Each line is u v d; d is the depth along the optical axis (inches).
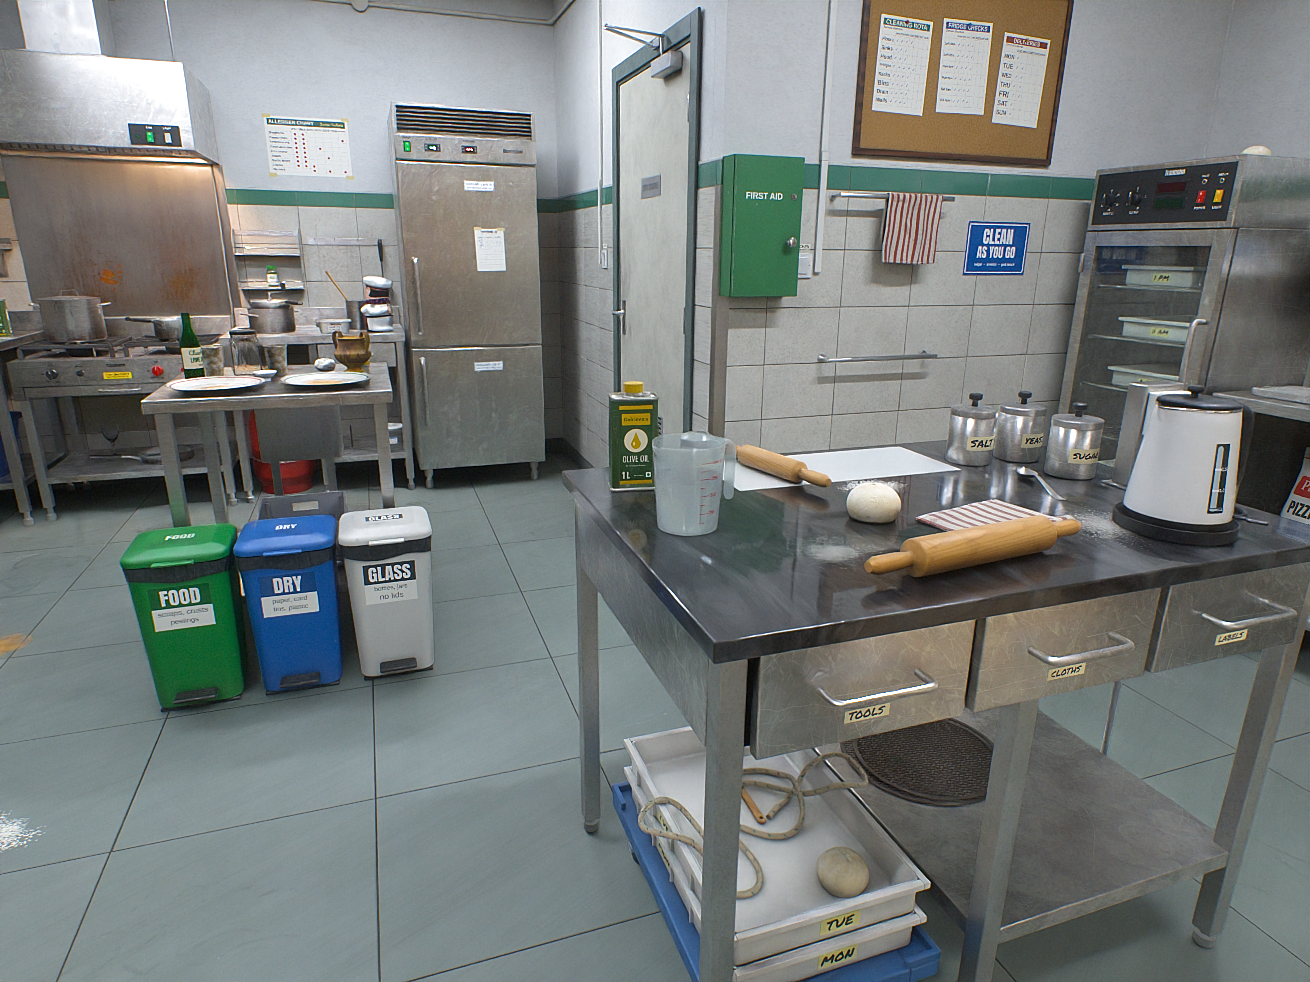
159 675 89.91
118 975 58.59
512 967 59.63
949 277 120.89
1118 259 122.69
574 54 167.30
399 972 59.10
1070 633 45.41
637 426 58.16
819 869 55.48
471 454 175.00
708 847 42.31
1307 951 61.85
